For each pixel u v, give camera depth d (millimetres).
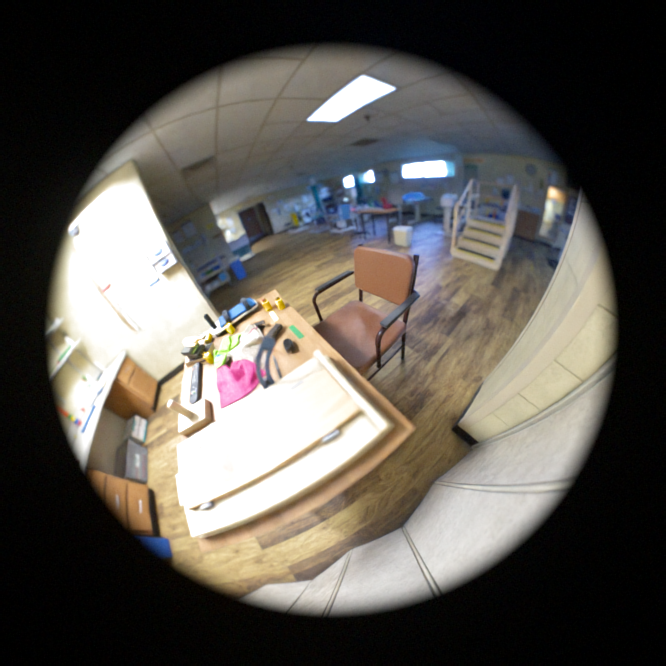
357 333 984
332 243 4192
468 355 1144
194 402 504
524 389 340
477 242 2086
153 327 1384
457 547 150
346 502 673
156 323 1395
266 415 377
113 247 756
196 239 4141
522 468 187
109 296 893
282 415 371
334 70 445
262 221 9588
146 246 1006
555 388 232
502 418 456
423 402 1008
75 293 562
